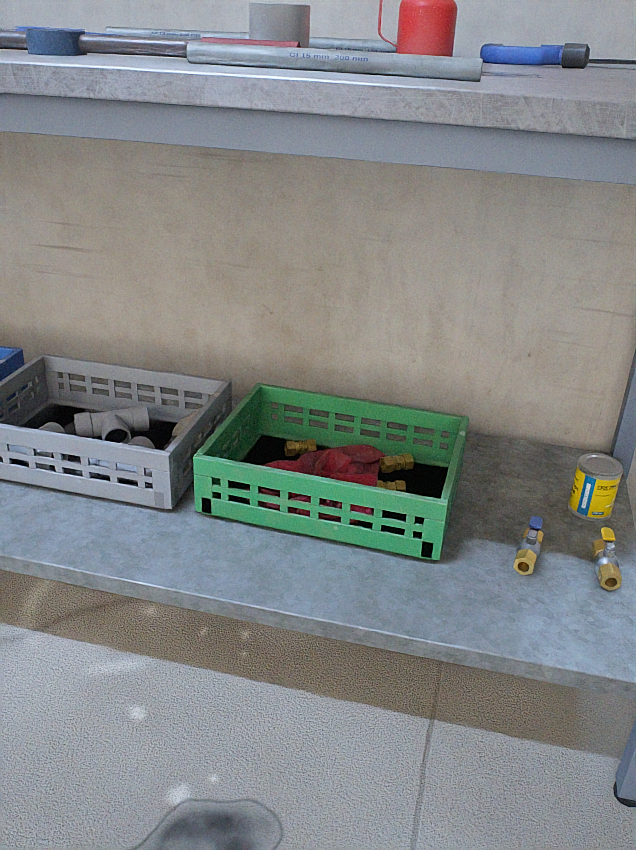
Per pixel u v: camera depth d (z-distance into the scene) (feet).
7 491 4.081
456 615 3.388
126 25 4.400
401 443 4.465
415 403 5.048
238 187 4.677
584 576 3.664
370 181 4.476
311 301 4.899
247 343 5.141
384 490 3.586
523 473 4.476
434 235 4.529
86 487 4.001
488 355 4.783
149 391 4.724
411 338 4.852
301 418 4.568
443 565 3.693
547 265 4.453
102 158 4.797
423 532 3.609
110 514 3.941
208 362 5.278
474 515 4.076
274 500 3.765
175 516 3.951
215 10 4.253
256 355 5.166
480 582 3.593
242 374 5.257
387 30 4.097
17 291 5.384
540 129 2.173
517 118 2.173
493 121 2.192
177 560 3.639
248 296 4.986
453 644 3.229
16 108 2.571
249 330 5.095
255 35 2.944
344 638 3.344
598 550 3.702
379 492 3.577
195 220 4.838
